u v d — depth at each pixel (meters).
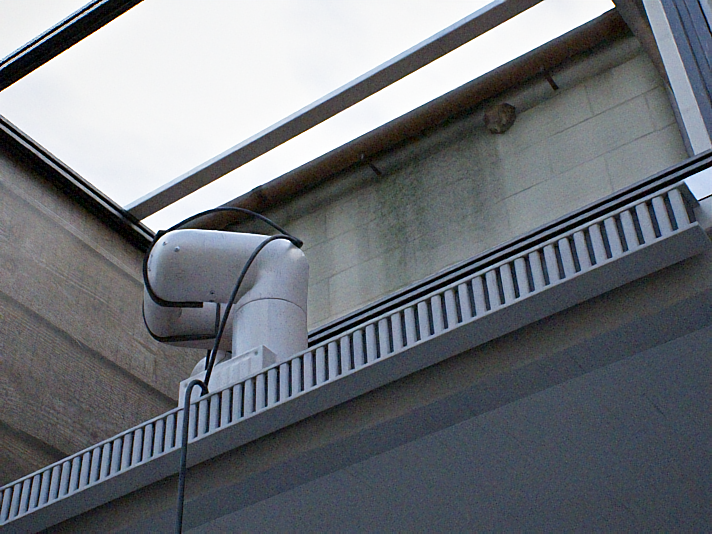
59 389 1.700
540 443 1.023
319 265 5.160
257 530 1.121
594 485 1.087
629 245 0.802
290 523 1.114
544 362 0.851
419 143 5.244
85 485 1.011
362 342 0.908
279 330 1.158
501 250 2.107
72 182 1.888
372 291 4.875
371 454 0.940
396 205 5.096
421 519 1.122
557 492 1.094
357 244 5.096
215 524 1.107
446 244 4.784
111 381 1.808
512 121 4.967
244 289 1.220
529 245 2.072
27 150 1.826
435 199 4.976
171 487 1.003
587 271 0.810
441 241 4.811
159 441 0.983
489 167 4.899
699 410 0.994
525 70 4.863
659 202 0.807
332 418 0.935
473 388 0.873
